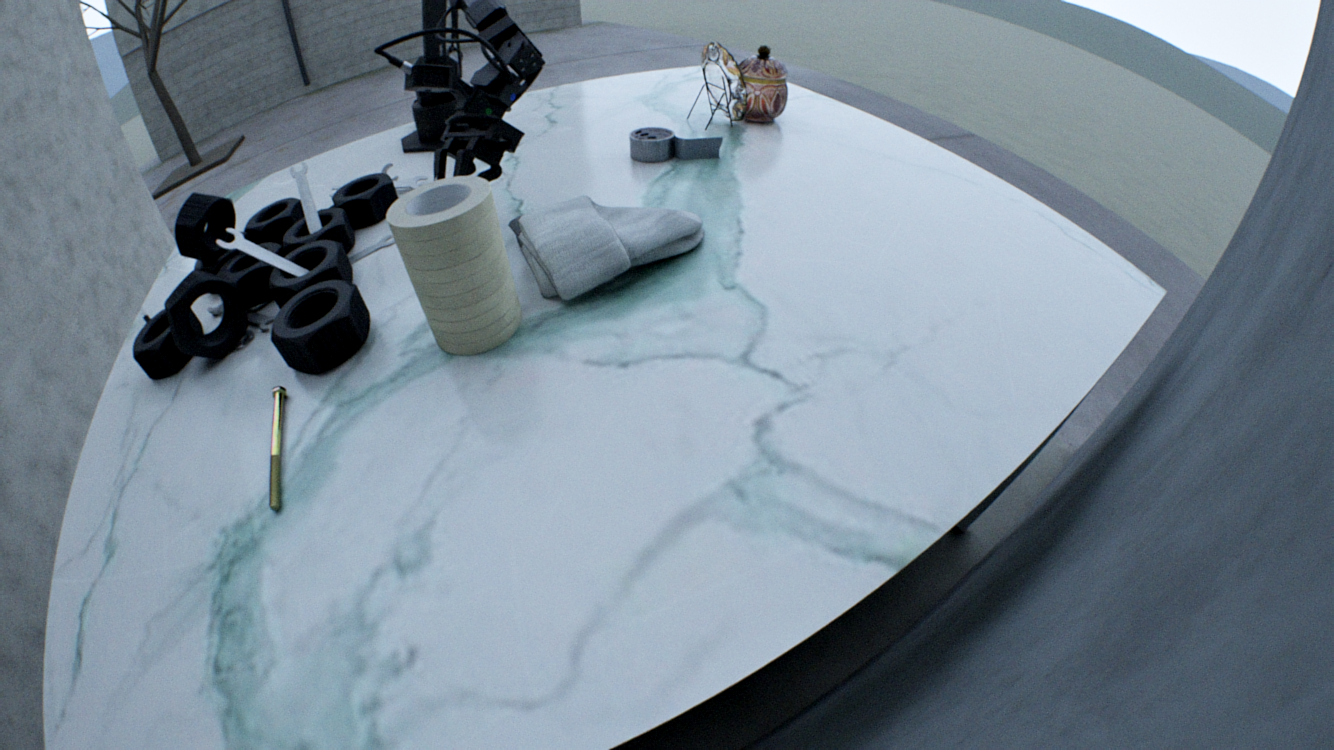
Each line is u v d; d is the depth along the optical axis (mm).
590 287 479
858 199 650
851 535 313
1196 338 432
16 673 391
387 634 264
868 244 564
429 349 446
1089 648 135
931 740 188
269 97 5959
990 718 158
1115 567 183
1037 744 104
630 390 406
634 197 646
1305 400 80
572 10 7767
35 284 901
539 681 251
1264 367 139
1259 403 125
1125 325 468
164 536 291
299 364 416
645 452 364
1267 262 225
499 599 286
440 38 486
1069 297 503
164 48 4176
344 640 258
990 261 550
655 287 502
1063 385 400
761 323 462
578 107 974
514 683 249
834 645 964
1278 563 55
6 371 706
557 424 383
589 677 254
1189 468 177
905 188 687
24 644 474
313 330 395
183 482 331
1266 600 52
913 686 348
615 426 381
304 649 249
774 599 285
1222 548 91
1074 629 167
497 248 395
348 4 5694
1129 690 85
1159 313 1809
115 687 188
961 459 350
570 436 375
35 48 645
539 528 321
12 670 381
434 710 234
